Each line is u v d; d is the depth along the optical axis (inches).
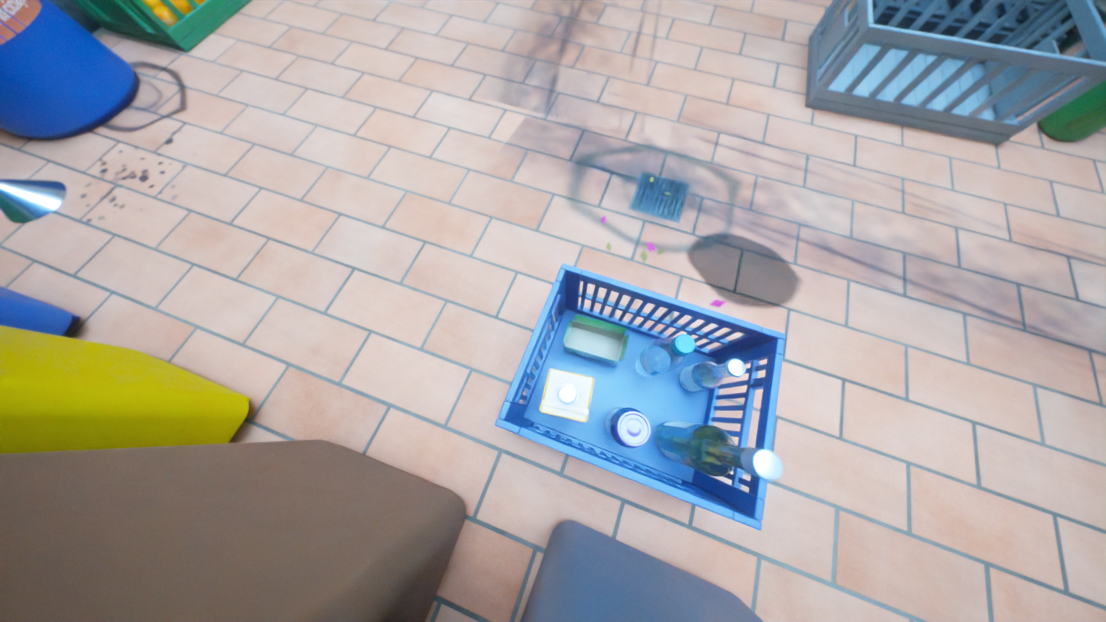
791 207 31.95
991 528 22.13
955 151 34.56
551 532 22.10
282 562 9.79
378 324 27.60
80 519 8.68
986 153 34.44
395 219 31.53
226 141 35.32
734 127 35.92
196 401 20.40
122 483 10.70
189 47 40.72
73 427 15.18
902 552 21.64
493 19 43.26
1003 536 21.96
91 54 34.23
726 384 22.79
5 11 28.90
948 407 25.02
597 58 40.27
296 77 39.10
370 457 23.66
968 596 20.79
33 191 31.27
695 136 35.44
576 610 10.77
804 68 39.56
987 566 21.39
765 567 21.36
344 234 30.91
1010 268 29.42
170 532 9.36
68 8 40.11
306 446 20.31
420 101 37.53
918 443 24.10
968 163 33.95
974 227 31.04
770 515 22.44
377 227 31.24
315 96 37.90
